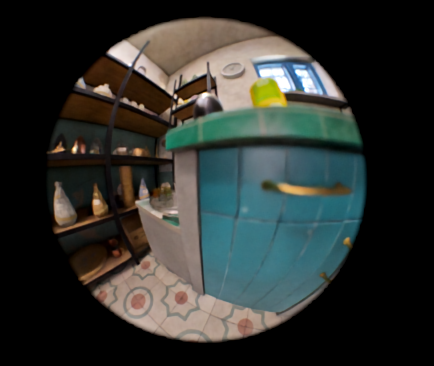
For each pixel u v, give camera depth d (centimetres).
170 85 85.8
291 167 10.1
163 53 43.5
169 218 31.5
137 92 46.6
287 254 10.3
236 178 14.7
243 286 15.4
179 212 21.5
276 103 8.9
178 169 19.9
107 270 19.3
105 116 31.4
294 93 26.3
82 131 24.3
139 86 41.1
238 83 48.9
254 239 13.9
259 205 13.2
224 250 17.3
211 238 18.6
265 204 12.7
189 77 69.7
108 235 44.2
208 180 17.3
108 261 25.2
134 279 27.1
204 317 13.7
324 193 5.0
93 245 27.6
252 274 14.1
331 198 6.3
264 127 8.8
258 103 11.4
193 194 18.6
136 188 77.9
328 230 6.1
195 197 18.5
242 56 37.7
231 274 17.0
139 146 77.4
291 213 10.5
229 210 15.9
